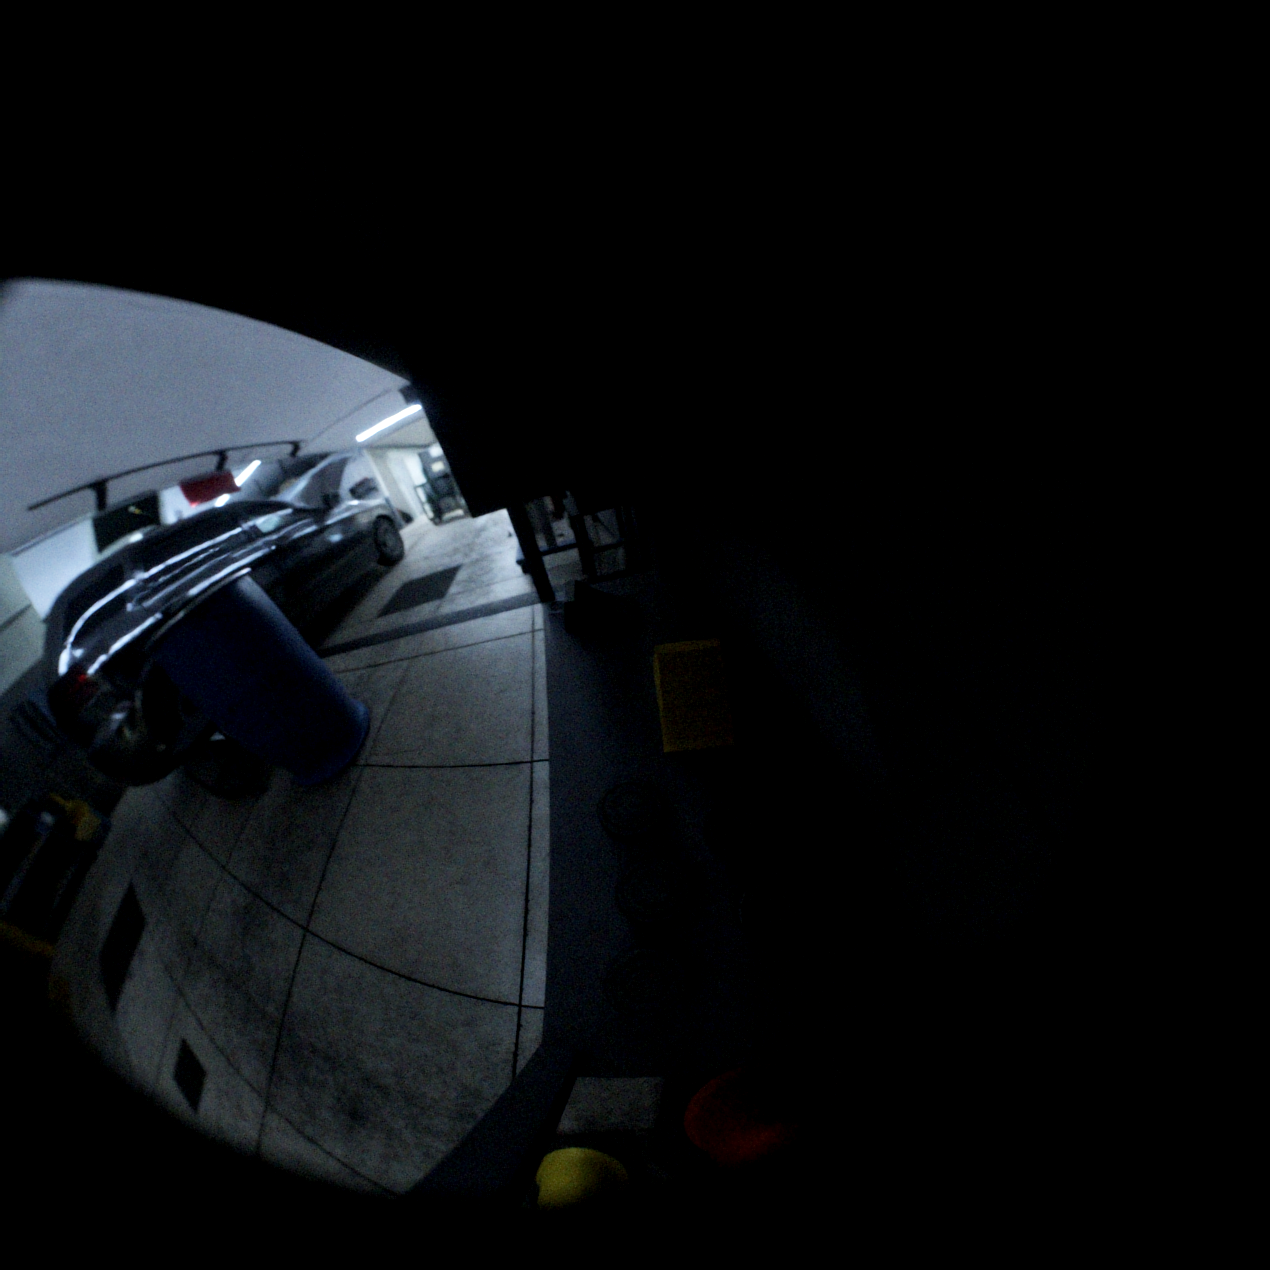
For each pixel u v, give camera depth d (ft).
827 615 0.807
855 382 0.272
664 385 0.839
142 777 1.836
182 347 1.573
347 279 0.286
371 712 3.485
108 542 5.104
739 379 0.769
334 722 2.715
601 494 2.982
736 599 1.648
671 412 0.911
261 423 6.577
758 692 1.322
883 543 0.437
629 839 0.965
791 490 0.825
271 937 1.002
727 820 0.812
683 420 0.923
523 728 2.561
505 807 1.941
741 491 1.211
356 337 0.443
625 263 0.397
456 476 1.194
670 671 1.448
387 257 0.260
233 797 2.602
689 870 0.779
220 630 1.747
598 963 0.564
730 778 1.035
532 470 1.159
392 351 0.600
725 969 0.347
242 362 3.197
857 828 0.484
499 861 1.570
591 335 0.744
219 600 1.772
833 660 0.793
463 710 3.014
